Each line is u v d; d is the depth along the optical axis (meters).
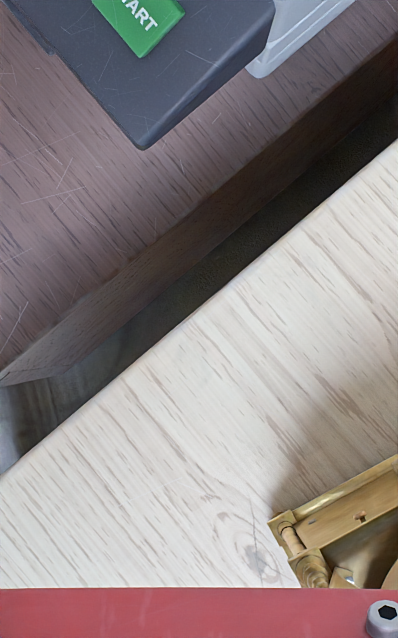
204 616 0.123
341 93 0.796
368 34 0.607
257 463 0.451
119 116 0.507
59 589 0.128
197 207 0.608
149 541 0.449
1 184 0.601
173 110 0.498
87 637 0.120
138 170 0.603
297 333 0.453
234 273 1.353
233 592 0.127
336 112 0.911
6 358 0.599
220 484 0.451
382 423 0.453
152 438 0.450
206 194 0.604
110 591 0.127
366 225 0.454
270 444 0.451
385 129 1.362
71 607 0.125
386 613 0.121
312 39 0.606
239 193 0.895
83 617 0.123
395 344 0.453
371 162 0.457
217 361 0.452
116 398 0.450
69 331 0.843
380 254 0.454
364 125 1.362
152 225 0.602
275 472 0.451
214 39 0.481
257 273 0.453
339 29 0.607
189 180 0.603
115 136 0.603
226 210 0.950
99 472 0.449
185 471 0.450
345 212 0.454
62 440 0.449
